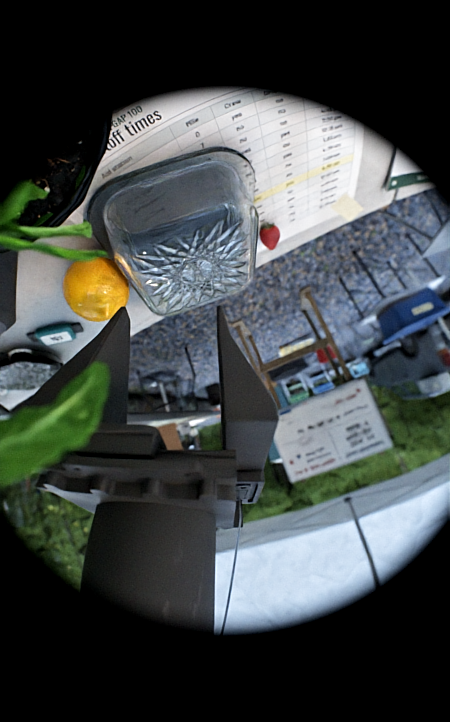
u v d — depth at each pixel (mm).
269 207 248
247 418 88
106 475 82
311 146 191
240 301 1942
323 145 192
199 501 84
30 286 229
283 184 224
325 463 2010
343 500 2019
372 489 2020
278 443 2131
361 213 301
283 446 2117
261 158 192
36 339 305
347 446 1968
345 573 1575
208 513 99
